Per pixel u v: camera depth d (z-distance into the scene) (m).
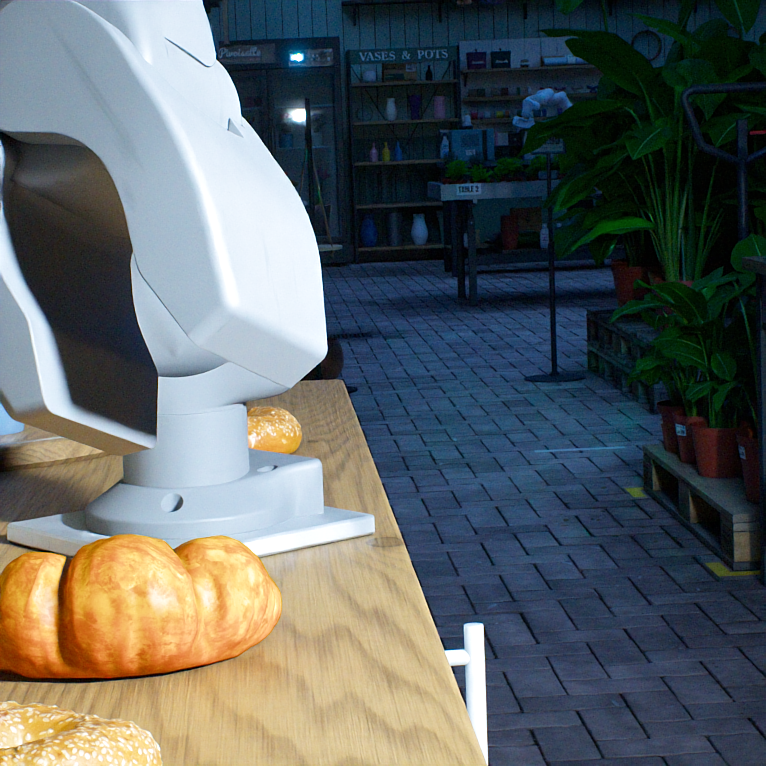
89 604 0.758
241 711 0.728
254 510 1.011
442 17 18.399
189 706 0.738
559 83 18.512
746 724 3.838
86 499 1.181
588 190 8.110
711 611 4.731
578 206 16.317
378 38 18.389
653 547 5.477
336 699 0.739
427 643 0.815
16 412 0.573
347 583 0.930
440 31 18.413
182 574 0.771
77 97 0.573
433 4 18.380
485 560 5.397
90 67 0.573
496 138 18.446
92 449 1.329
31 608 0.764
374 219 18.586
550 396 8.660
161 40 0.593
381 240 18.613
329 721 0.711
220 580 0.781
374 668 0.780
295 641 0.827
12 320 0.573
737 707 3.949
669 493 6.139
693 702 3.996
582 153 9.339
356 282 15.956
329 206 18.251
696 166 8.141
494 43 18.434
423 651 0.803
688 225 8.064
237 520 1.004
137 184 0.559
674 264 8.087
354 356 10.554
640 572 5.176
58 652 0.768
